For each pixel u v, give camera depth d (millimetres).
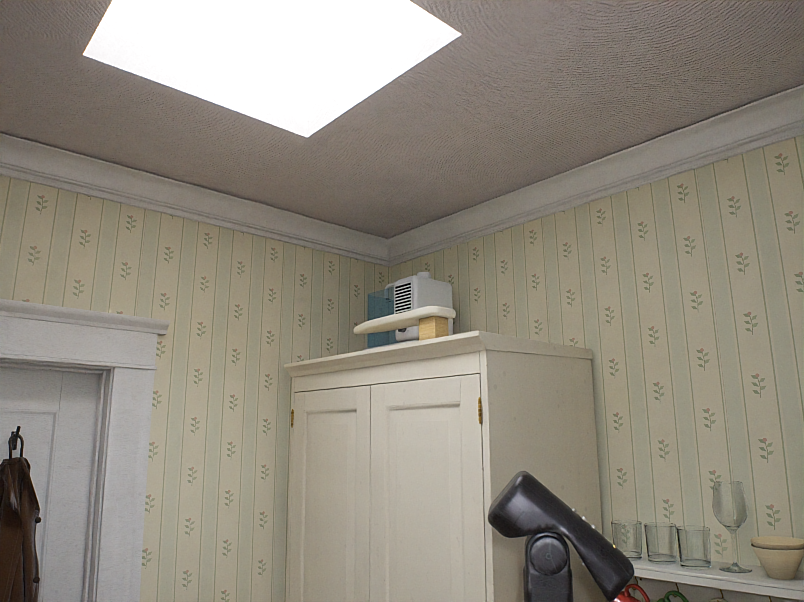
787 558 1211
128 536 1685
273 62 1622
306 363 1982
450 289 2147
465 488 1425
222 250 2073
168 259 1934
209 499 1888
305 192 2038
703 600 1430
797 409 1358
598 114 1540
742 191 1527
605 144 1703
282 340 2177
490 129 1620
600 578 649
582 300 1851
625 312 1735
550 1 1126
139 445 1756
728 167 1564
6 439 1612
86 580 1644
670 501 1551
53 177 1711
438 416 1534
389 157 1784
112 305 1787
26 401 1655
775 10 1132
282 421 2119
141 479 1738
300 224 2276
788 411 1372
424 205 2164
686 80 1381
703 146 1603
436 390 1548
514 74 1367
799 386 1362
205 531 1860
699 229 1602
